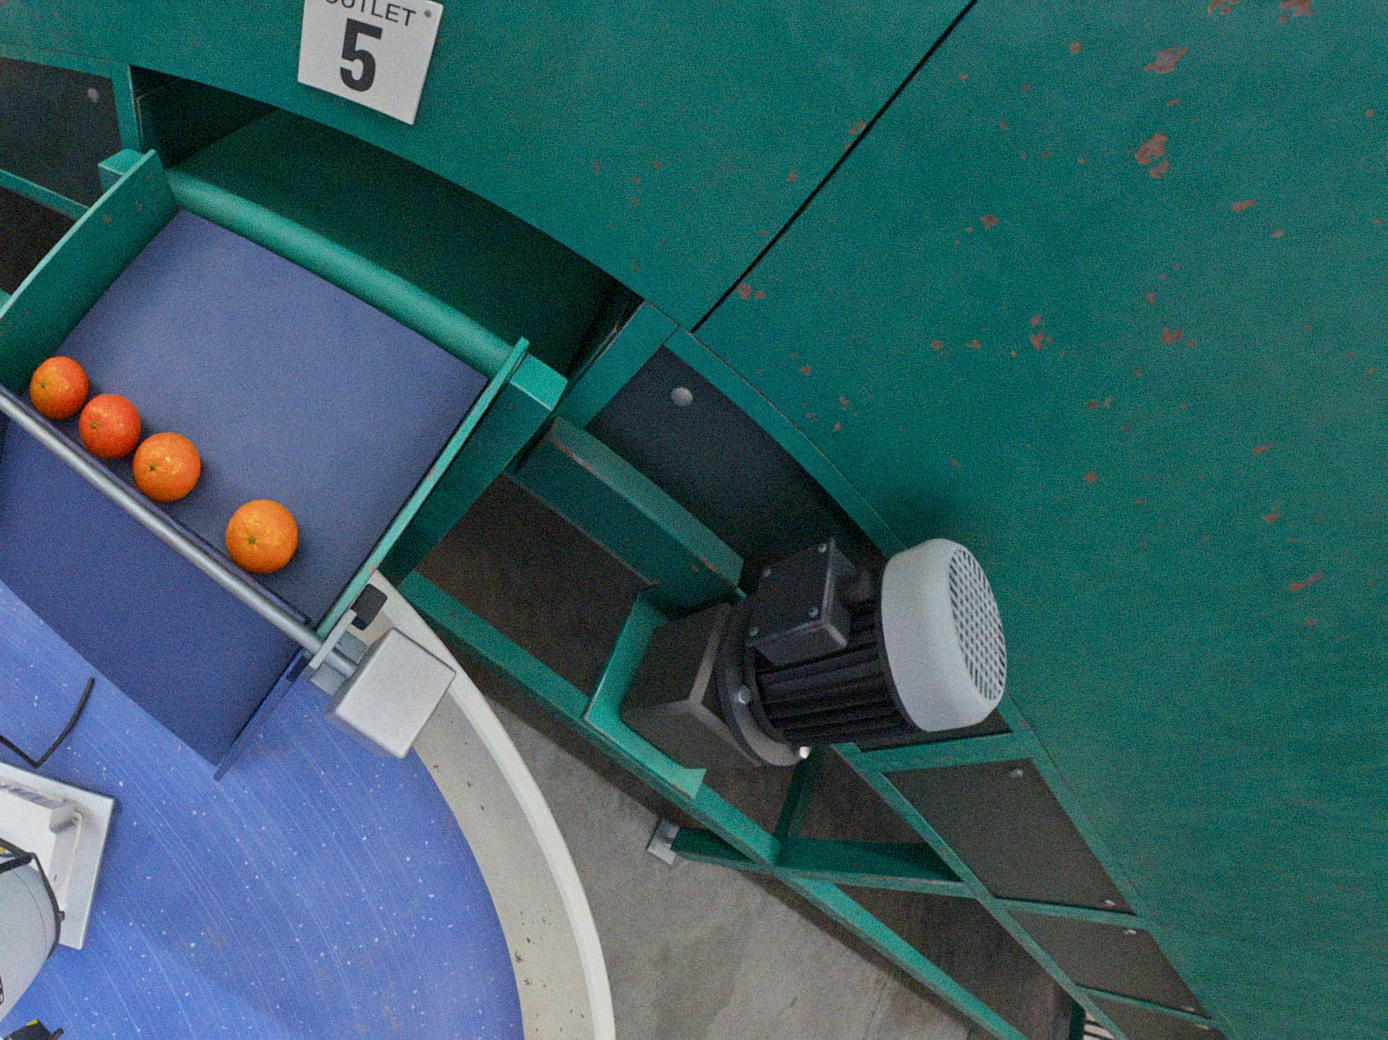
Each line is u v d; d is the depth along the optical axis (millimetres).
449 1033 468
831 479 284
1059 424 124
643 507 414
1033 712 209
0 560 575
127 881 512
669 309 296
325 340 470
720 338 283
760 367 275
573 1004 414
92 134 488
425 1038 465
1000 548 190
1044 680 191
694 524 413
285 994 479
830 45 114
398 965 499
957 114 91
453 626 979
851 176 152
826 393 249
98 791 545
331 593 437
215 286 487
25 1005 440
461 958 505
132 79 393
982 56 69
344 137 562
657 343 322
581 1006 404
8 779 520
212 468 460
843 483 278
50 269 422
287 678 392
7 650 590
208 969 484
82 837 512
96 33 356
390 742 287
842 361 226
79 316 496
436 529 599
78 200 611
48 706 573
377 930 514
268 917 512
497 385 364
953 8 65
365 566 354
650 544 436
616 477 421
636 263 288
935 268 145
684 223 245
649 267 284
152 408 473
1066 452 126
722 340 283
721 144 193
